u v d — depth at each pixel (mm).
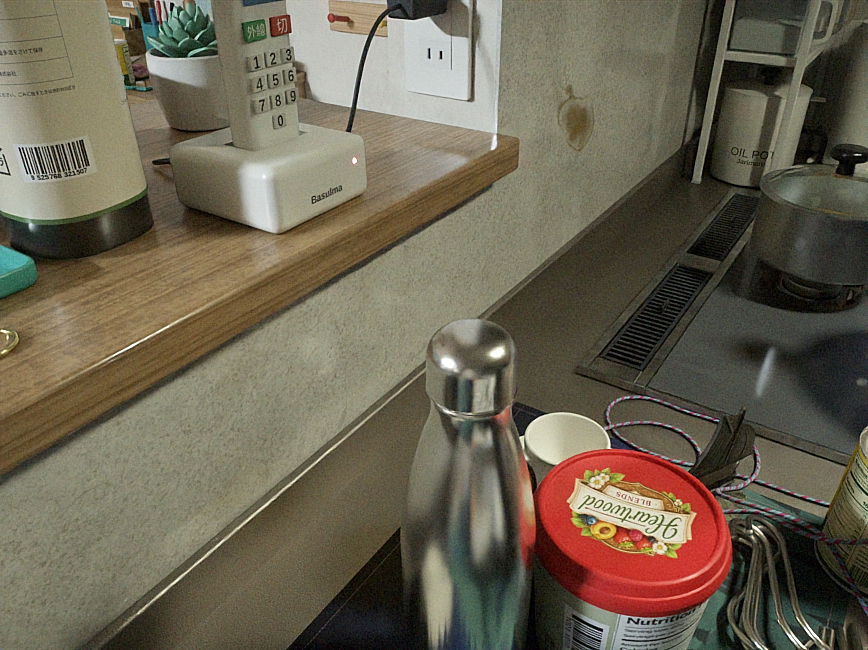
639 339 757
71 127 389
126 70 1771
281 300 430
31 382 322
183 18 618
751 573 483
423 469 330
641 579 369
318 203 471
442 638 364
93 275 411
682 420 655
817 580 503
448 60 632
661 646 393
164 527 438
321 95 1929
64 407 327
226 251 437
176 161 473
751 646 449
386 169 562
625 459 447
